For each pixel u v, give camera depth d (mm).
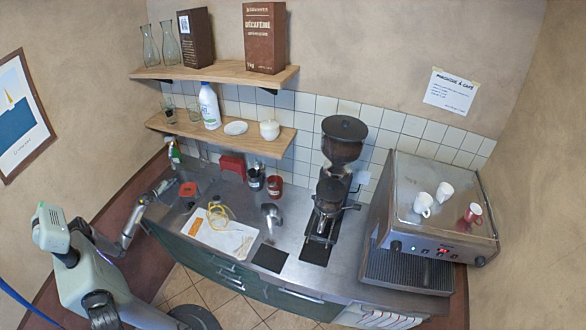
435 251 654
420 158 927
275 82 753
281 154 963
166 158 1440
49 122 579
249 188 1345
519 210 543
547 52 410
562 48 327
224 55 985
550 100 425
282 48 785
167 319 971
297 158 1235
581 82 268
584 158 270
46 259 589
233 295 1626
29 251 496
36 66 454
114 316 427
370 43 760
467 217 651
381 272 903
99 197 940
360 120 900
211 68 892
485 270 638
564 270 260
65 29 525
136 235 1247
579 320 138
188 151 1537
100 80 809
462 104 757
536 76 494
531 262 406
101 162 928
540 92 478
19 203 465
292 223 1168
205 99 982
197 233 1087
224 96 1129
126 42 881
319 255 1024
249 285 1272
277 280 1023
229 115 1200
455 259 649
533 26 434
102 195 959
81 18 578
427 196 696
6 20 231
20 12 278
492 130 760
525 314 336
